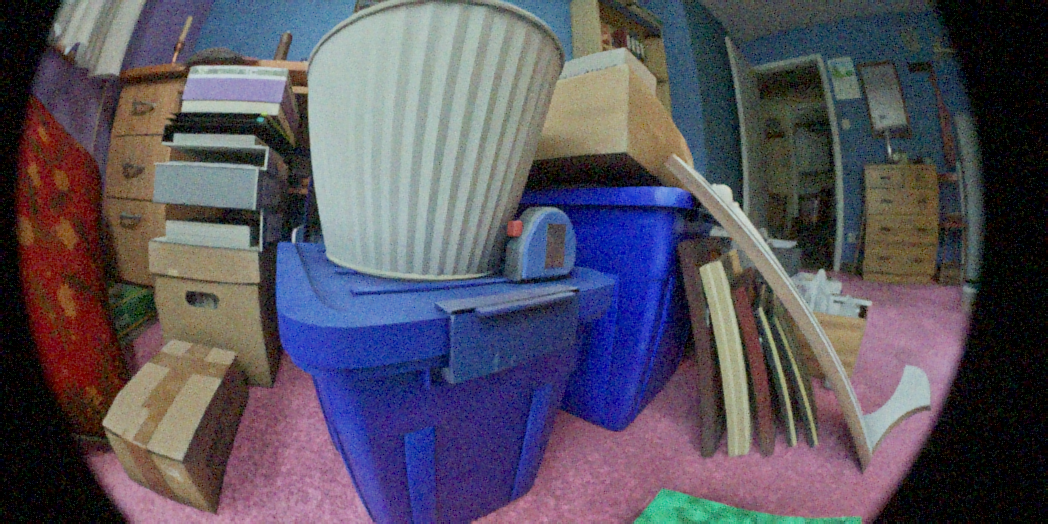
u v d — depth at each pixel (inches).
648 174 17.31
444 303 7.13
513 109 9.72
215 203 15.48
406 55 8.30
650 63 84.84
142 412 4.64
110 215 15.81
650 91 17.27
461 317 6.70
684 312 21.22
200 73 14.57
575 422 18.70
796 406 12.54
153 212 20.24
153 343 14.17
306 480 9.68
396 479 6.92
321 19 48.12
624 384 16.52
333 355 5.16
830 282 33.89
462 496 8.70
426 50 8.21
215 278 15.38
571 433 17.35
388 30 8.19
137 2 10.30
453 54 8.32
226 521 4.19
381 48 8.34
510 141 10.02
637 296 16.27
